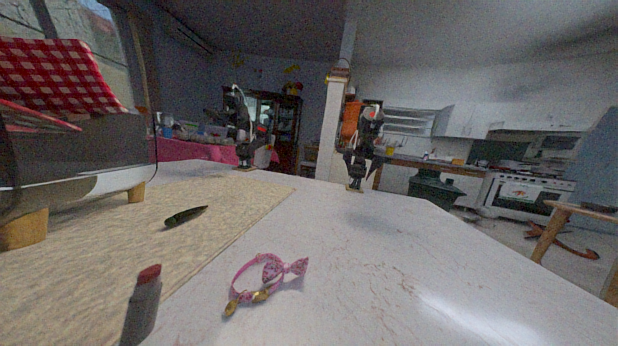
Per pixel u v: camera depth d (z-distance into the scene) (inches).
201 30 127.17
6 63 12.85
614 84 116.52
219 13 105.25
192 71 137.65
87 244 10.61
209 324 7.03
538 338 9.52
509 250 17.34
